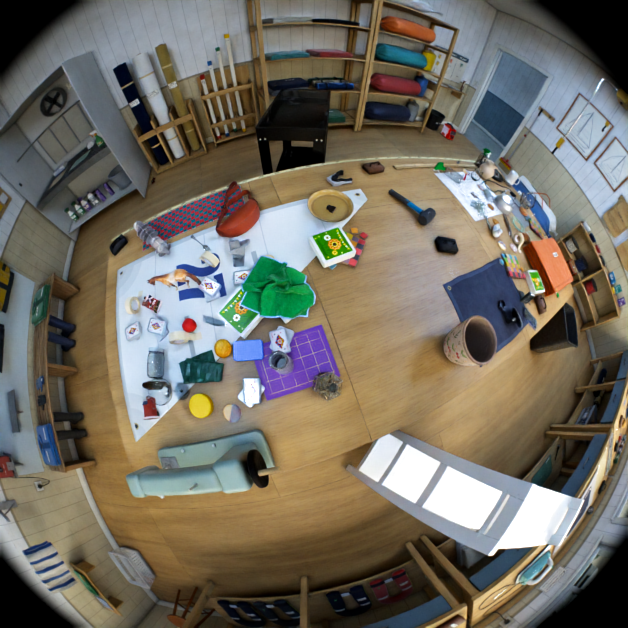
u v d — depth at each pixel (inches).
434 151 90.11
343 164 47.67
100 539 27.20
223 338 34.78
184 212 42.97
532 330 35.41
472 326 31.36
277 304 34.42
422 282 38.14
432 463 32.28
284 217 41.96
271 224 41.42
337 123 85.39
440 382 32.79
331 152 84.10
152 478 18.35
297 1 25.40
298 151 76.24
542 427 48.28
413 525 42.25
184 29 25.88
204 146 81.28
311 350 34.36
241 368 33.49
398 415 31.38
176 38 28.58
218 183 77.81
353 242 39.50
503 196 43.31
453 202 45.32
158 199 76.64
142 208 75.55
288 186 44.81
